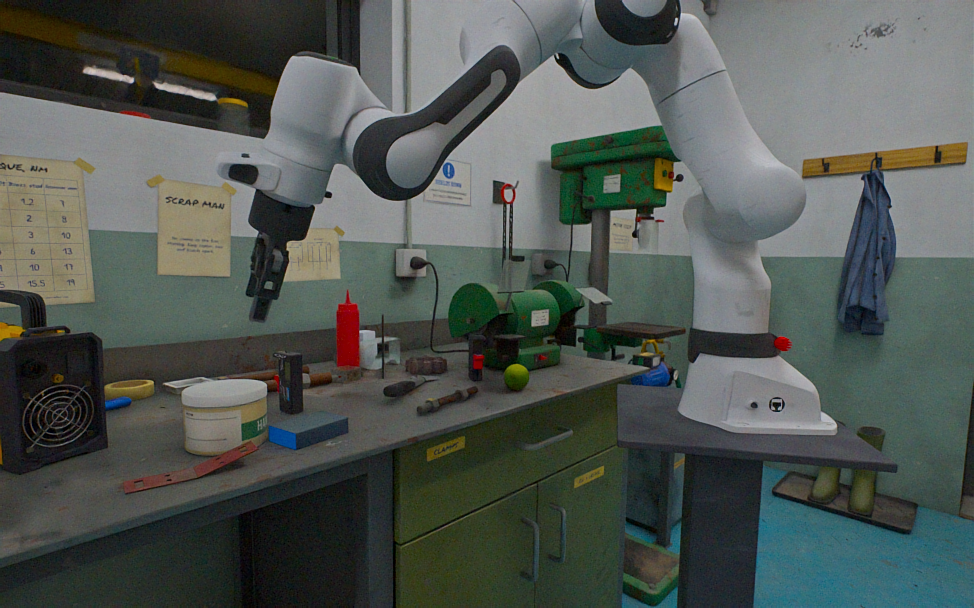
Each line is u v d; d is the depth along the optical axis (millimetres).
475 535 983
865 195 2435
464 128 653
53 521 543
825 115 2691
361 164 611
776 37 2825
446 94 628
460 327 1289
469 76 637
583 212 1980
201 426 721
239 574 1237
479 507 986
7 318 967
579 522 1245
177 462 703
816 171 2716
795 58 2768
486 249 1865
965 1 2302
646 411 853
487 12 692
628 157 1779
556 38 726
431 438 884
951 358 2408
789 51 2786
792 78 2784
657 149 1688
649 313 2805
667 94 766
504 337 1189
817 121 2717
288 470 682
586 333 1981
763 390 769
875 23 2526
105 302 1072
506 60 660
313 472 700
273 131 630
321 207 1398
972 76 2301
